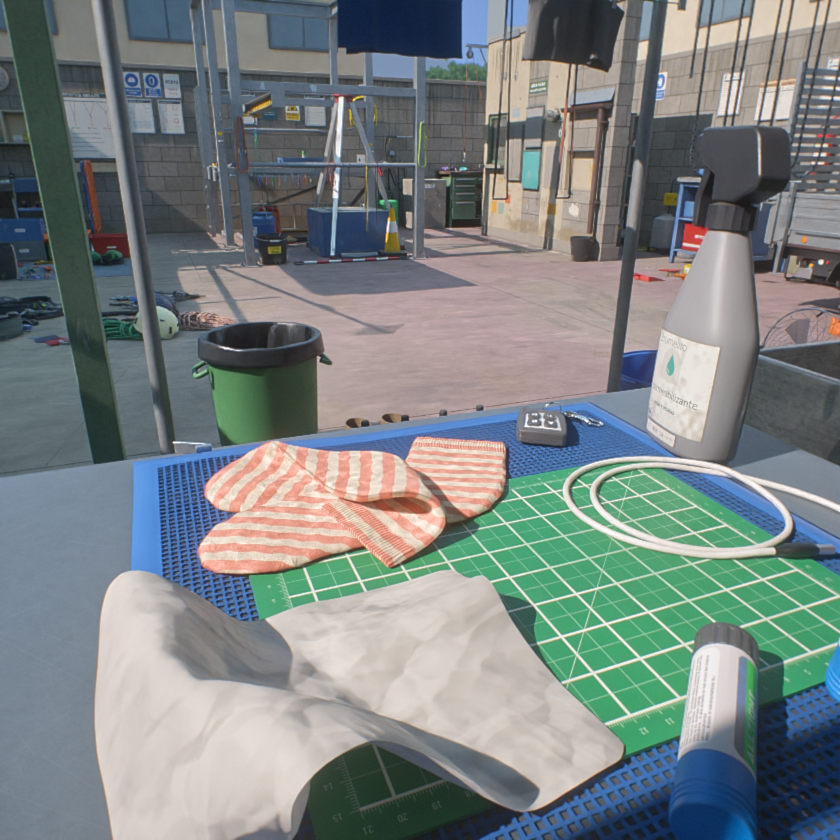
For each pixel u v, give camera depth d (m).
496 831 0.223
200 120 8.839
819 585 0.349
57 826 0.224
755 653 0.270
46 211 1.559
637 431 0.552
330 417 2.893
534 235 8.602
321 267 6.876
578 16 1.667
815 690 0.284
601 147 7.121
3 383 3.294
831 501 0.443
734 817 0.201
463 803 0.229
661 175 8.254
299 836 0.220
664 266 7.113
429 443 0.511
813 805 0.233
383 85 10.287
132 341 4.062
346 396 3.151
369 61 8.244
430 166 11.008
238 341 1.863
